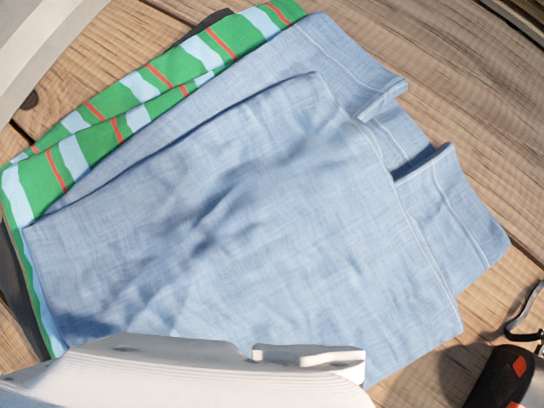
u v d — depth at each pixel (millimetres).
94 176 246
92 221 238
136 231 243
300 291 226
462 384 240
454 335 236
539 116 272
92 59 302
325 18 279
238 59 282
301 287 226
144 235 242
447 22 291
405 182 245
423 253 240
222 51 281
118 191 239
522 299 248
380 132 270
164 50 298
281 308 226
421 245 242
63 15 309
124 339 63
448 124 275
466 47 286
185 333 219
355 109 264
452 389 240
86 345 54
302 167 234
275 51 266
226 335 224
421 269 237
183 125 254
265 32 285
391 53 288
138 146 248
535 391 180
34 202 251
